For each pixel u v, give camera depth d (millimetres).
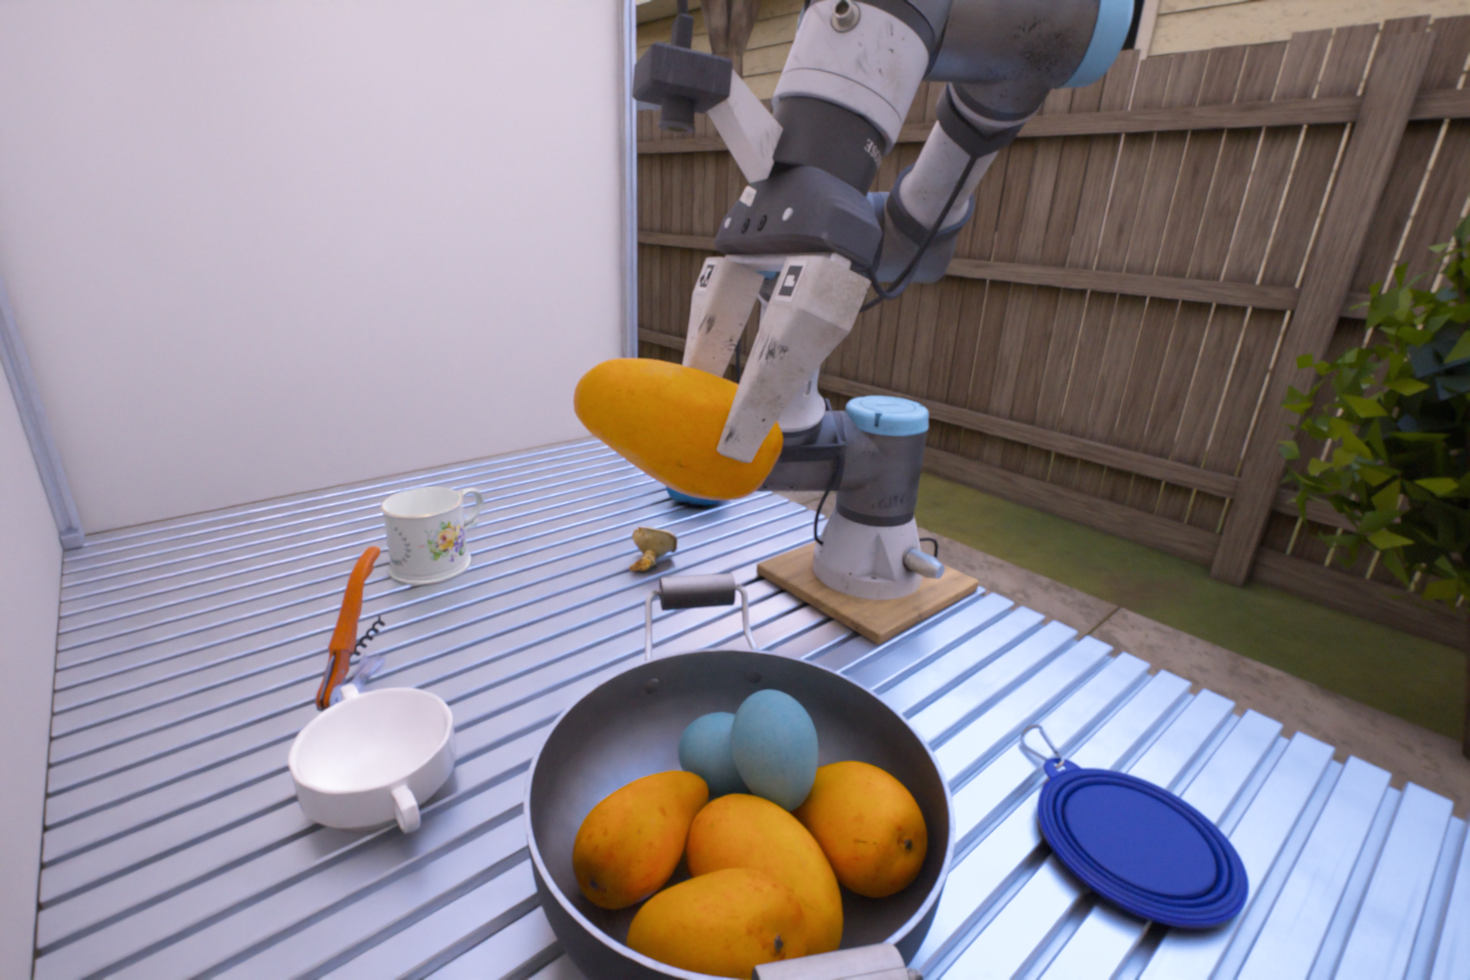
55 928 421
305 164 921
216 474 961
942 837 420
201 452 943
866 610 758
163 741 565
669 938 349
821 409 721
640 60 309
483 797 523
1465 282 1561
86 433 861
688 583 559
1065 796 529
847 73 308
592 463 1192
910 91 324
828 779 469
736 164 4018
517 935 426
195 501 955
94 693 615
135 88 798
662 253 4691
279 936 426
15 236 773
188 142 841
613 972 340
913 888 435
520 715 607
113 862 463
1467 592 1485
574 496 1057
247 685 632
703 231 4345
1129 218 2600
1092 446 2829
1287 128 2219
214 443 949
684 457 328
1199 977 416
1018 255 2933
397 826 499
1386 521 1551
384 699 561
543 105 1091
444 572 813
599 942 337
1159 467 2661
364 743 552
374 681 652
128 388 874
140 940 416
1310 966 424
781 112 325
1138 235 2590
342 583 801
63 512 858
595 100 1141
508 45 1034
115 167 807
